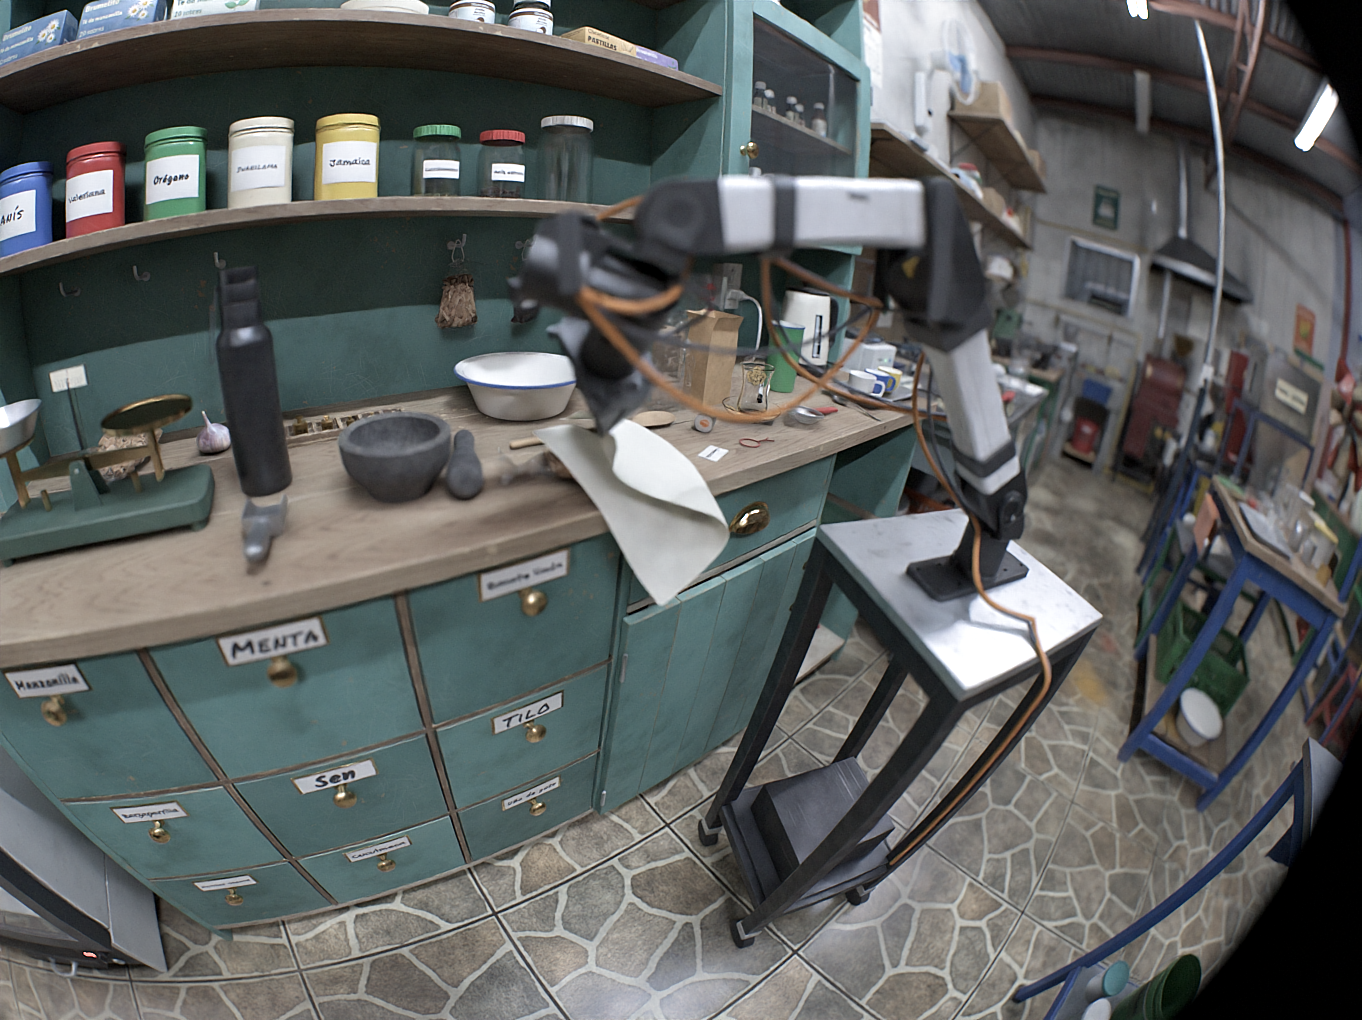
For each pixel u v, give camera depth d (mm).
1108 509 2380
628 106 973
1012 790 863
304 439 694
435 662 561
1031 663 364
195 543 447
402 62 685
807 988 535
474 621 572
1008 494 425
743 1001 536
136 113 495
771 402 1008
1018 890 572
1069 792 770
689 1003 548
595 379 465
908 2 1416
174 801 404
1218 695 583
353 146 609
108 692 337
